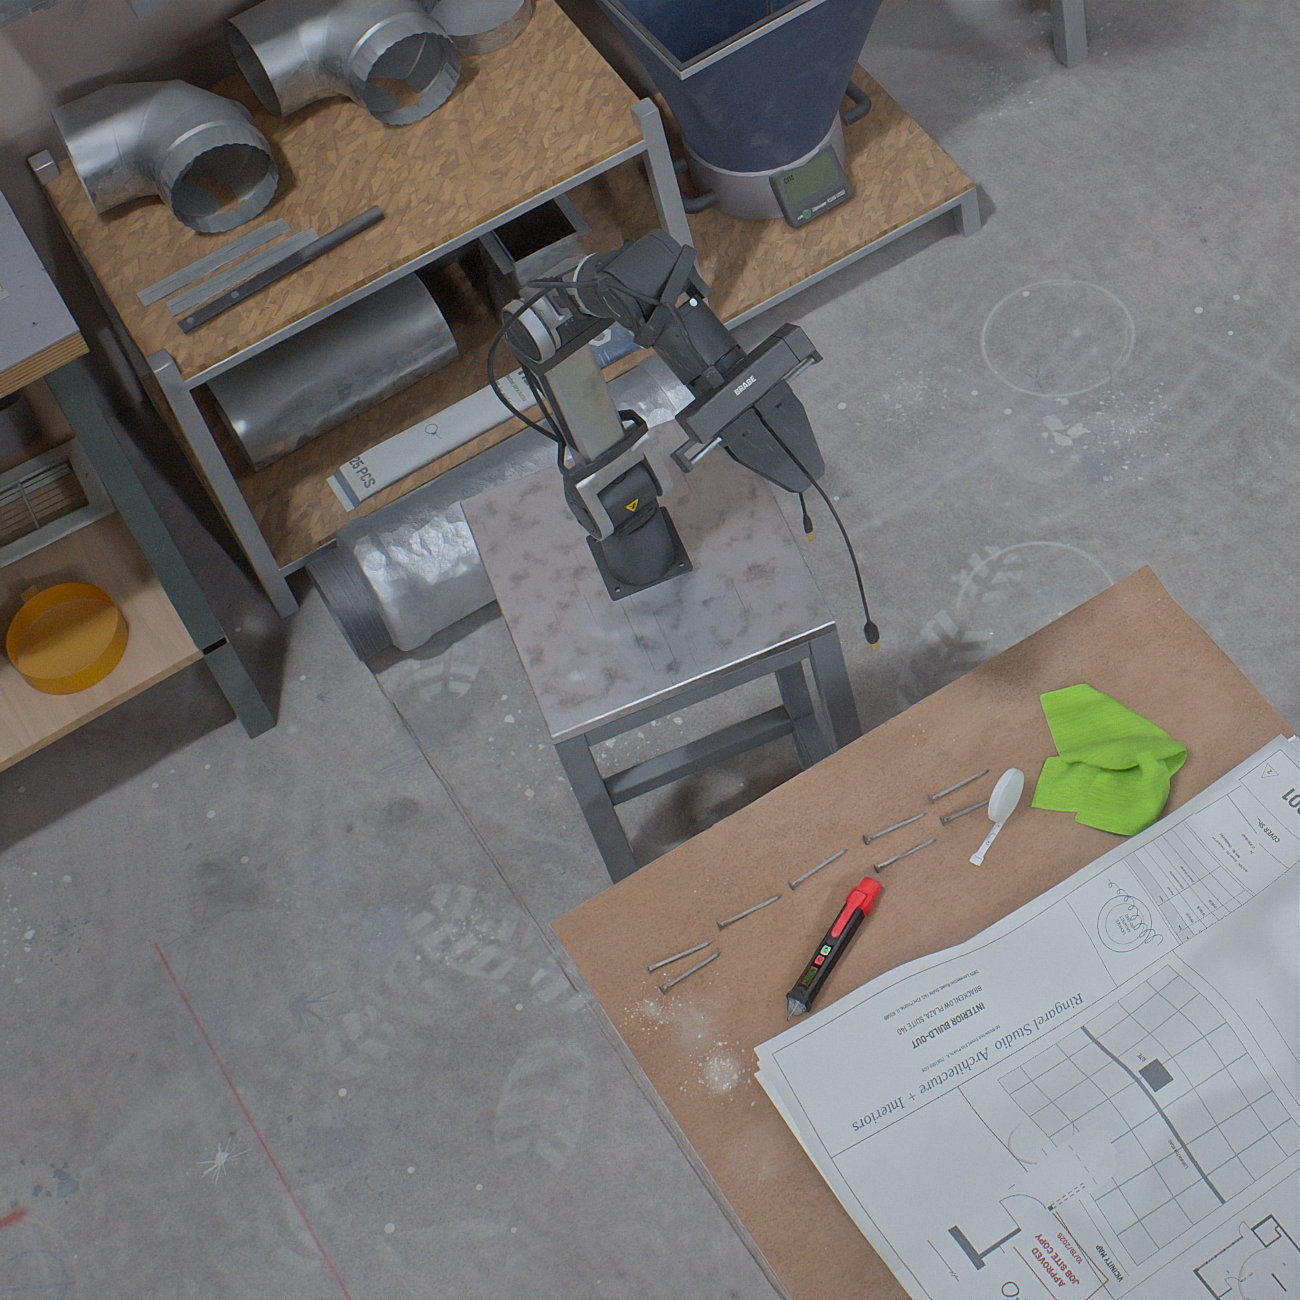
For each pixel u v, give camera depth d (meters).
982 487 3.798
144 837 3.462
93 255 3.426
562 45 3.649
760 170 3.916
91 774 3.527
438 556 3.543
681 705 2.671
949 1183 2.269
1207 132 4.236
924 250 4.093
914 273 4.064
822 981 2.421
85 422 3.023
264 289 3.377
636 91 4.179
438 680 3.613
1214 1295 2.226
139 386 3.913
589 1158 3.162
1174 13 4.416
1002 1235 2.225
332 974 3.328
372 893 3.402
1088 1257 2.238
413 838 3.454
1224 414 3.870
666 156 3.586
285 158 3.528
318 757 3.538
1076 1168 2.264
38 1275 3.068
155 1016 3.292
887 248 4.099
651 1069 2.380
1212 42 4.368
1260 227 4.102
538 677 2.652
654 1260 3.077
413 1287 3.058
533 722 3.566
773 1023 2.407
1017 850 2.516
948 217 4.136
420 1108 3.207
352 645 3.627
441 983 3.317
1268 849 2.501
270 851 3.445
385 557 3.518
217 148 3.522
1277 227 4.101
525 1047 3.258
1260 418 3.863
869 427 3.874
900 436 3.862
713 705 3.576
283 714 3.583
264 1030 3.278
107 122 3.378
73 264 3.693
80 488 3.558
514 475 3.603
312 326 3.691
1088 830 2.528
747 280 3.919
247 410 3.613
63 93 3.502
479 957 3.340
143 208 3.478
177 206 3.433
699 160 3.940
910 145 4.086
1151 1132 2.291
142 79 3.572
